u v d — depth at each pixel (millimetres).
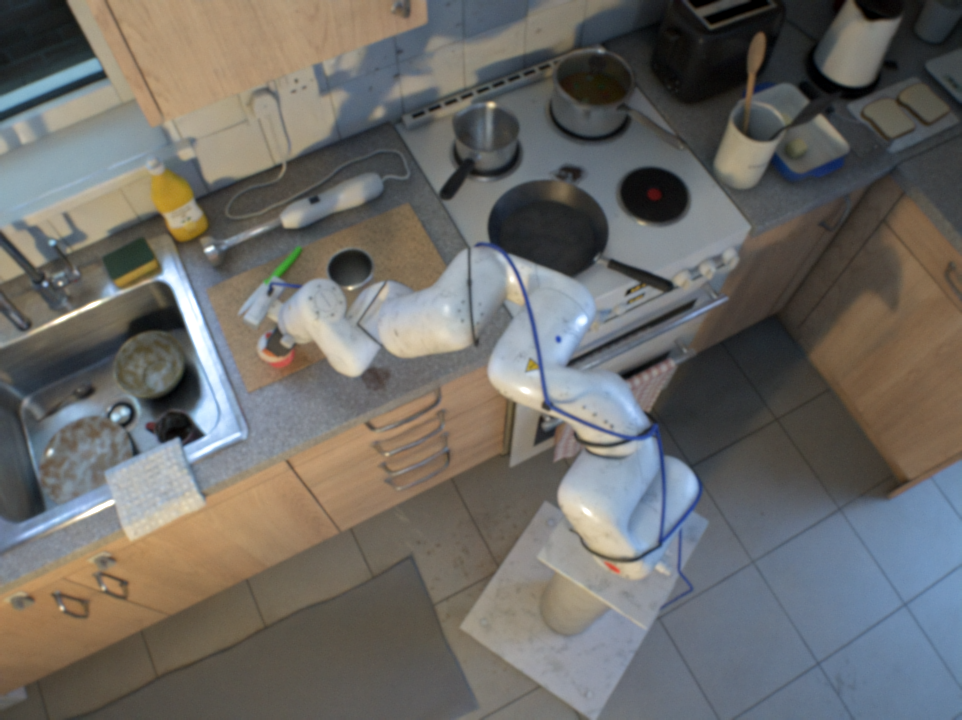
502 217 1523
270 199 1559
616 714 1975
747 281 1923
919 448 2005
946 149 1645
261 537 1757
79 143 1408
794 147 1593
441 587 2115
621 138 1642
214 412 1539
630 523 976
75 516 1267
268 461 1328
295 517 1755
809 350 2400
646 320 1695
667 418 2337
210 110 1388
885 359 1987
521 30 1608
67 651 1773
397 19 1034
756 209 1561
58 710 1950
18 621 1472
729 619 2082
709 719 1970
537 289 921
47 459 1474
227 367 1395
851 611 2090
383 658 2026
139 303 1507
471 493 2231
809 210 1597
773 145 1459
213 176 1530
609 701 1989
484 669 2023
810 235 1864
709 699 1991
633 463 921
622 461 918
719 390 2379
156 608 1822
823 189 1587
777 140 1451
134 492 1283
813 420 2338
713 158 1617
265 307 1201
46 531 1255
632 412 902
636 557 949
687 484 1004
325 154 1611
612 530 913
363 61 1472
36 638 1600
